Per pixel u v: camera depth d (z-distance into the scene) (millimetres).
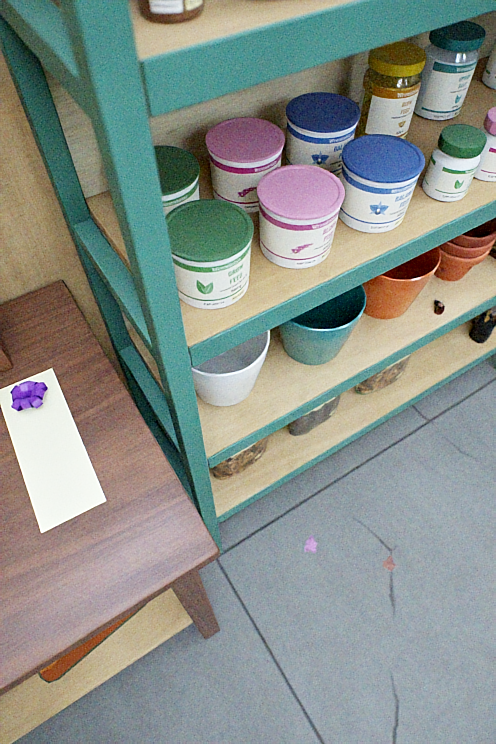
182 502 629
